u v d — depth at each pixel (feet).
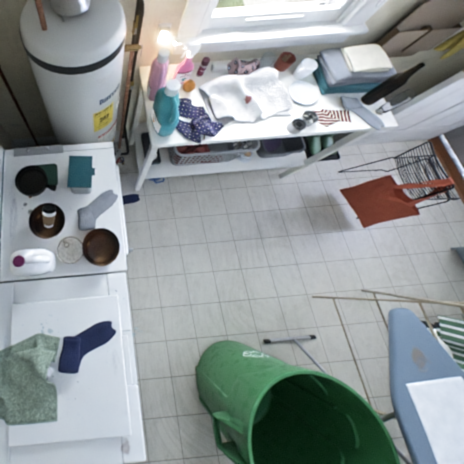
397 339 3.614
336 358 6.009
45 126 6.918
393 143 7.801
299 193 7.324
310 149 7.590
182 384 5.881
